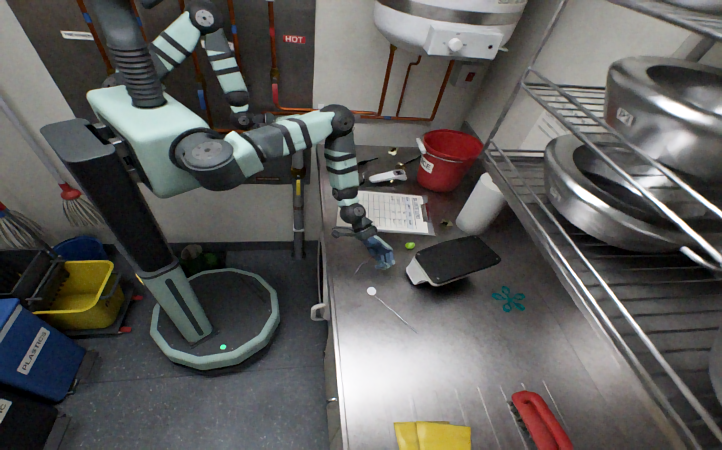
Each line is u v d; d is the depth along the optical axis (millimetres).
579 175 569
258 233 1985
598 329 482
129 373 1526
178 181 789
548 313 978
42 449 1301
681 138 409
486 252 973
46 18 1031
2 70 1138
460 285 1018
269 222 1916
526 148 1099
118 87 797
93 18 1044
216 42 887
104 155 685
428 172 1278
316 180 1694
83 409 1409
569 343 915
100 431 1361
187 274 1896
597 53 839
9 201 1541
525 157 793
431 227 1184
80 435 1345
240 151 699
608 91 502
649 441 709
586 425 769
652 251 539
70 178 1525
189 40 861
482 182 1042
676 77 574
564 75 943
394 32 887
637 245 528
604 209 512
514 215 1142
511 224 1159
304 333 1750
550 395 807
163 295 1079
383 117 1406
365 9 1106
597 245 570
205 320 1353
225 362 1421
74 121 757
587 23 867
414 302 958
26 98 1221
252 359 1541
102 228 1811
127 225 831
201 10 830
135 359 1572
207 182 710
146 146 685
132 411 1422
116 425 1381
